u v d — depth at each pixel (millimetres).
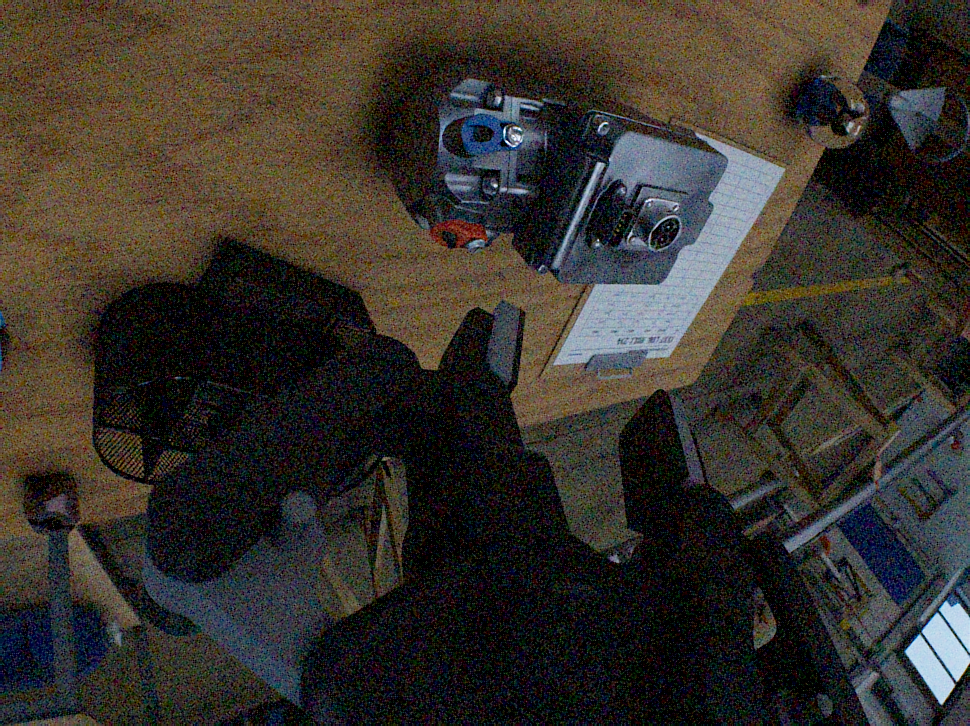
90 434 424
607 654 64
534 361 641
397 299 486
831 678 93
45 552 1298
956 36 1459
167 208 334
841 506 2304
